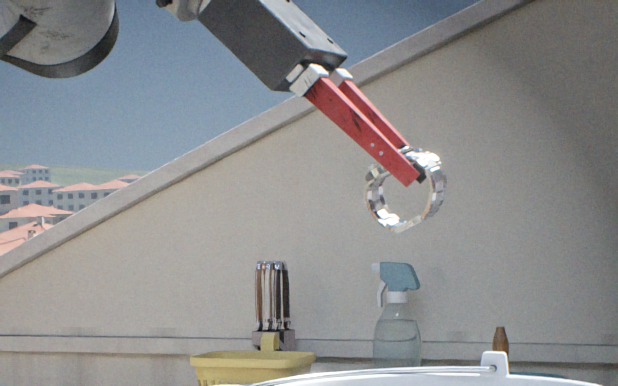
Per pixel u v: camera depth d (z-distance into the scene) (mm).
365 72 2160
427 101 2152
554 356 2095
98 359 2499
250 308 2347
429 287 2196
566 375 2110
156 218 2406
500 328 1780
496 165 2116
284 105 2232
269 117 2247
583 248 2071
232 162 2324
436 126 2151
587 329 2086
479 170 2130
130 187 2385
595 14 2005
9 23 963
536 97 2069
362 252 2240
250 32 879
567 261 2086
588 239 2065
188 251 2386
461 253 2163
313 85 881
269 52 877
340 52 948
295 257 2296
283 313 2236
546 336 2118
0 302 2584
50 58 988
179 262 2397
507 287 2137
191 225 2376
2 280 2575
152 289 2429
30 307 2554
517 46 2070
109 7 963
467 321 2175
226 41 887
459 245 2163
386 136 938
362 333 2261
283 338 2216
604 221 2049
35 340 2533
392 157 885
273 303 2326
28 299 2553
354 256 2248
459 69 2119
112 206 2407
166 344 2407
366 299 2249
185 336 2412
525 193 2101
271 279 2322
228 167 2329
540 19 2046
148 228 2416
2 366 2600
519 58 2072
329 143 2239
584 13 2012
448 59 2125
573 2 2017
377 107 2192
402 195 2195
